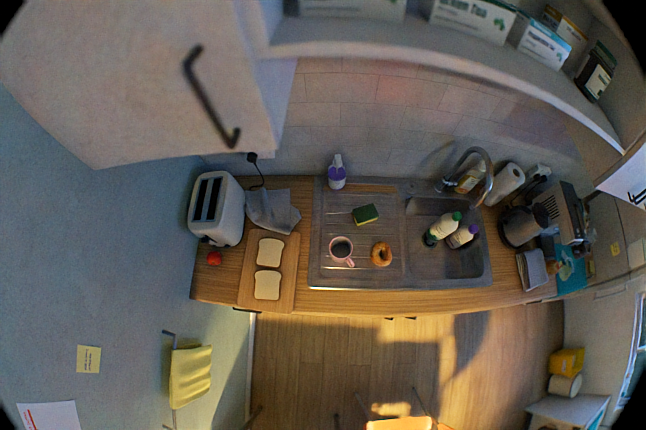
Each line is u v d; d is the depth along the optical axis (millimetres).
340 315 741
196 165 836
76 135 245
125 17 103
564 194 556
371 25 195
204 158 862
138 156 331
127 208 493
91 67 140
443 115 563
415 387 1282
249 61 183
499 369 1210
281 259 809
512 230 707
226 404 988
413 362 1362
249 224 893
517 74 160
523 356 1198
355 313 736
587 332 818
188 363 637
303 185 942
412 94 516
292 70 379
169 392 570
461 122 572
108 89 181
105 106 206
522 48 184
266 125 273
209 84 206
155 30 130
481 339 1346
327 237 853
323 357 1441
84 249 346
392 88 510
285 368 1425
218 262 805
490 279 720
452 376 1271
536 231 597
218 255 804
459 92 472
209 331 931
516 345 1257
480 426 1022
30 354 126
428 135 657
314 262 814
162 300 633
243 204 882
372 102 565
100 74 155
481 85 428
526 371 1130
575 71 208
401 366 1361
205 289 803
